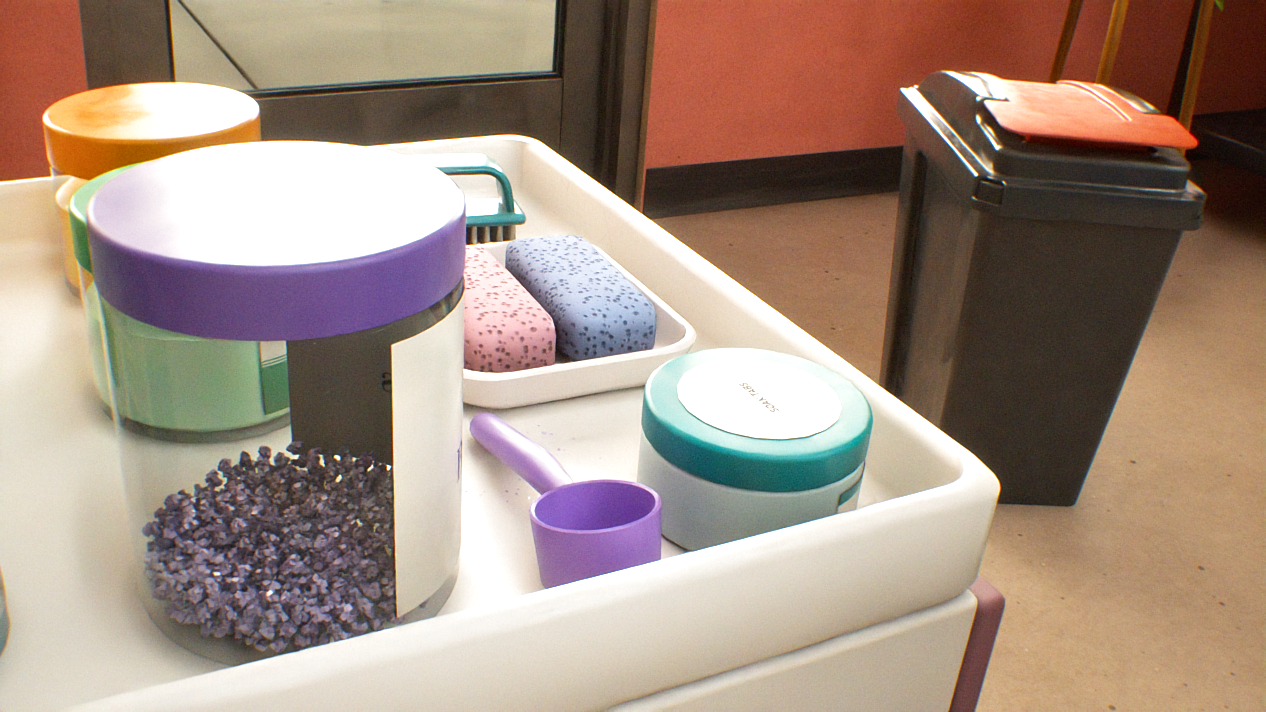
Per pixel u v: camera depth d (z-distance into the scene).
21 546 0.356
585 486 0.369
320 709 0.283
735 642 0.342
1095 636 1.358
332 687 0.281
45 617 0.330
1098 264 1.402
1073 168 1.348
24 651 0.317
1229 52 3.037
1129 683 1.290
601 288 0.482
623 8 2.253
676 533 0.380
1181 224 1.358
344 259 0.271
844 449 0.365
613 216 0.562
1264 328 2.180
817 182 2.589
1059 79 2.382
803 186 2.576
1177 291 2.305
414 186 0.316
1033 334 1.451
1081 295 1.423
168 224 0.282
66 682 0.308
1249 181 3.013
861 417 0.381
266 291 0.266
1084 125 1.361
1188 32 2.598
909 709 0.400
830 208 2.559
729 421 0.373
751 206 2.523
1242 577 1.479
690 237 2.349
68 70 1.809
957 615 0.388
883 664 0.381
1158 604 1.419
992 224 1.373
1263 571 1.493
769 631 0.347
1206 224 2.679
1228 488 1.667
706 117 2.390
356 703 0.287
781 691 0.362
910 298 1.736
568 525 0.369
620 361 0.455
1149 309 1.437
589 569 0.339
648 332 0.476
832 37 2.444
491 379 0.434
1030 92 1.481
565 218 0.608
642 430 0.391
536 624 0.303
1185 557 1.509
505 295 0.469
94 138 0.460
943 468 0.388
